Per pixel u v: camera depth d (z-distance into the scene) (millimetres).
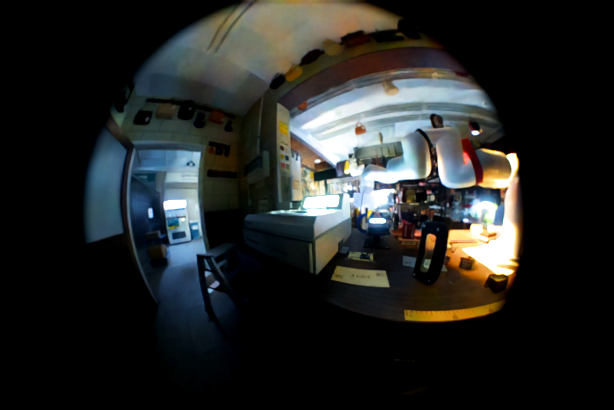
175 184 2898
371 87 784
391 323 87
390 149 2262
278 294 265
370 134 1993
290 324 276
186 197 3433
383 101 973
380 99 954
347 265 281
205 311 668
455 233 228
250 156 1204
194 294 847
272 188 966
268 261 339
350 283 204
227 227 1372
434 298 79
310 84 617
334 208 449
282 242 287
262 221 372
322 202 500
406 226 313
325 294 184
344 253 358
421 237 150
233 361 277
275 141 888
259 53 358
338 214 384
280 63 545
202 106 770
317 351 201
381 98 927
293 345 310
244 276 438
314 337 198
